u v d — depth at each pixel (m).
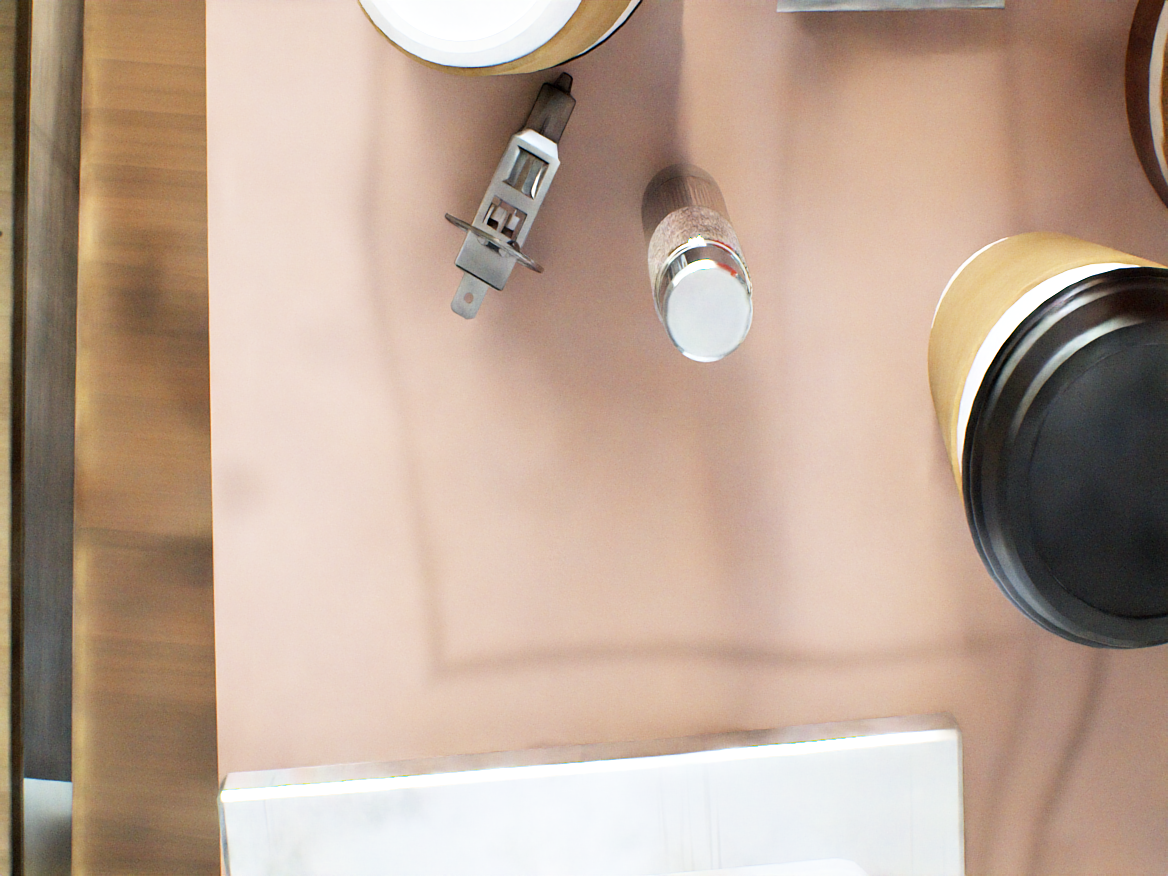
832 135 0.512
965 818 0.551
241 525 0.532
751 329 0.523
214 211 0.515
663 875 0.536
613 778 0.531
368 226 0.516
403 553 0.534
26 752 1.208
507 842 0.535
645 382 0.525
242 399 0.525
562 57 0.452
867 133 0.512
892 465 0.530
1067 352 0.413
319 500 0.531
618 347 0.523
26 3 0.911
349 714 0.543
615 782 0.531
